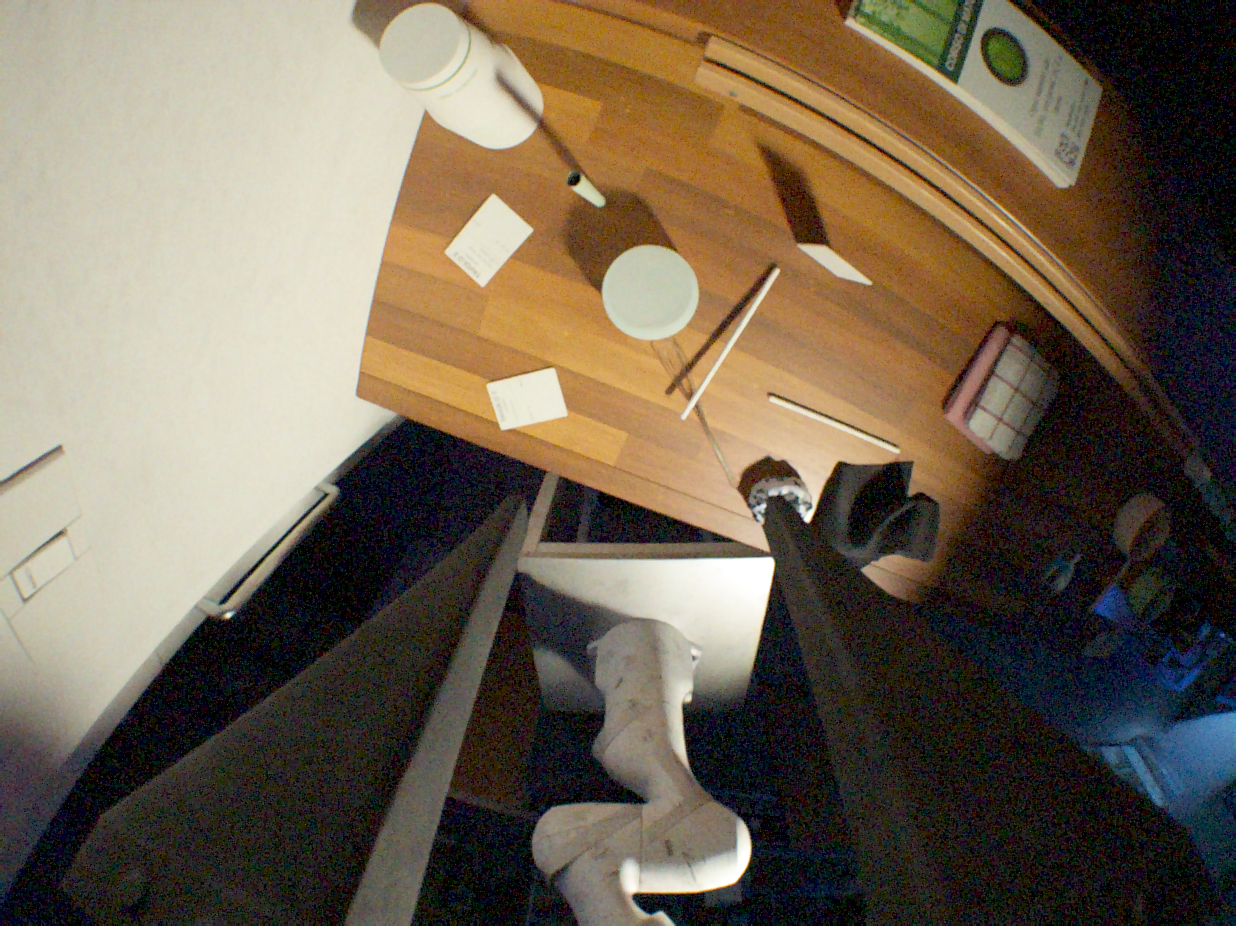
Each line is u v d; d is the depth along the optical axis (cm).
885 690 5.1
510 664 160.4
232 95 18.7
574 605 72.5
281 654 155.1
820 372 52.8
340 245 40.1
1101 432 52.2
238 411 34.3
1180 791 194.2
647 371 54.2
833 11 20.8
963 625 188.8
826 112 25.8
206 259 24.0
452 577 7.8
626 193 45.4
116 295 17.6
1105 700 229.0
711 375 51.9
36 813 14.6
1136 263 24.7
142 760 107.5
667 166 43.8
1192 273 23.4
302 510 60.6
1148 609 61.8
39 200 10.1
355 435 62.4
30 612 14.5
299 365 41.8
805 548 8.2
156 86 13.2
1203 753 206.9
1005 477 57.0
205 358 27.8
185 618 37.4
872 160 27.2
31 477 14.1
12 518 13.0
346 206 37.9
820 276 47.8
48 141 9.0
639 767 53.0
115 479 21.6
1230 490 32.9
